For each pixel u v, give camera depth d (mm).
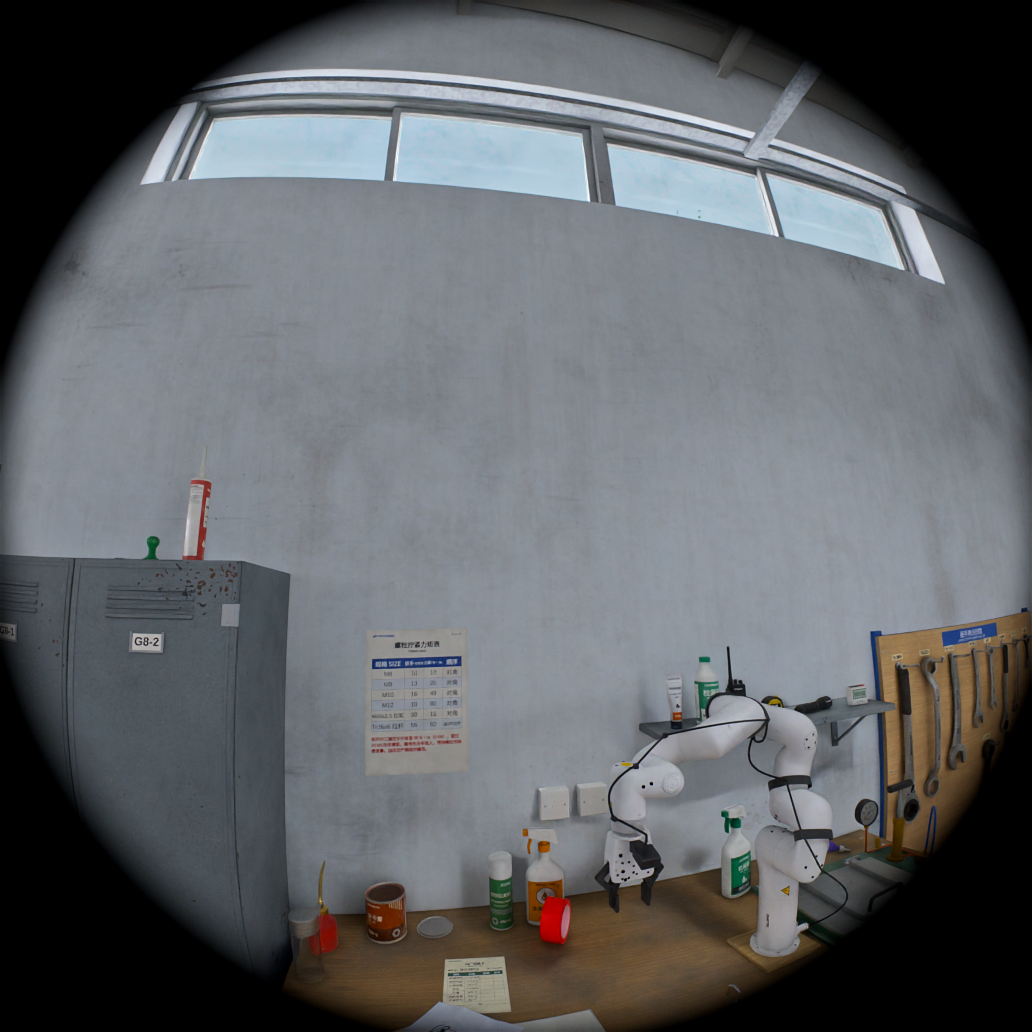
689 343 1793
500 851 1238
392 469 1491
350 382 1528
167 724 906
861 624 1669
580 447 1619
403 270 1650
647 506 1616
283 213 1621
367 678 1347
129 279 1469
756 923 1071
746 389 1795
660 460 1662
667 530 1609
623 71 2126
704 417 1732
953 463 1937
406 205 1714
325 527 1418
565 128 2171
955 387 2052
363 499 1456
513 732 1386
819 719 1347
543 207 1819
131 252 1490
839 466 1800
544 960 1010
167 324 1461
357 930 1117
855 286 2055
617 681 1471
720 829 1423
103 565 945
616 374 1706
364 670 1352
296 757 1268
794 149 2271
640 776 933
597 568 1538
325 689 1322
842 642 1639
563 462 1597
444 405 1567
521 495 1546
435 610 1423
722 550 1630
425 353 1595
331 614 1369
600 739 1424
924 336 2083
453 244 1709
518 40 2059
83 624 912
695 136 2067
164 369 1429
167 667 930
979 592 1818
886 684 1593
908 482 1856
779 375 1841
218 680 945
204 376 1448
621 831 912
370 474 1476
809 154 2289
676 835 1397
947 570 1803
